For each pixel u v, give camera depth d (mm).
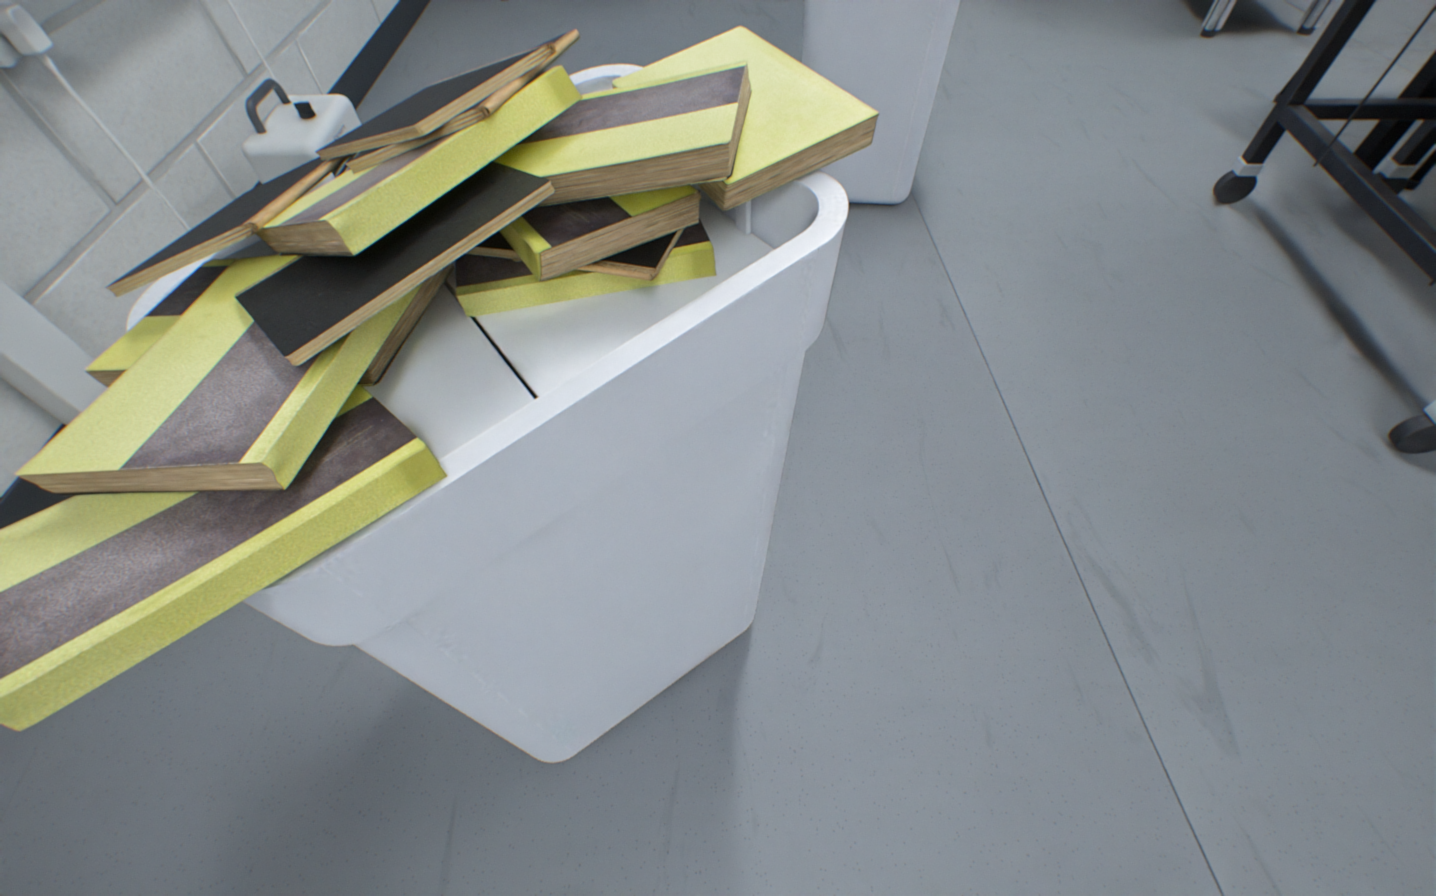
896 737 724
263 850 661
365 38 1818
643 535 465
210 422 268
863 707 745
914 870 645
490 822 674
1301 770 701
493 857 654
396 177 296
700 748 718
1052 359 1106
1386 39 1936
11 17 834
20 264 884
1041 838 662
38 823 680
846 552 873
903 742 721
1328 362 1094
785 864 649
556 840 663
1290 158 1521
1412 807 681
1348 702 746
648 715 741
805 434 1005
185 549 256
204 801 690
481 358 372
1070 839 661
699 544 535
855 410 1035
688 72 437
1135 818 673
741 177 363
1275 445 983
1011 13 2143
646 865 649
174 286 413
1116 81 1803
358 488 270
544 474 337
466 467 302
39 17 934
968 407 1038
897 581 845
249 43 1349
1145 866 647
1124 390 1059
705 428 422
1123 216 1380
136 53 1084
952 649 787
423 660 399
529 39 2045
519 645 458
